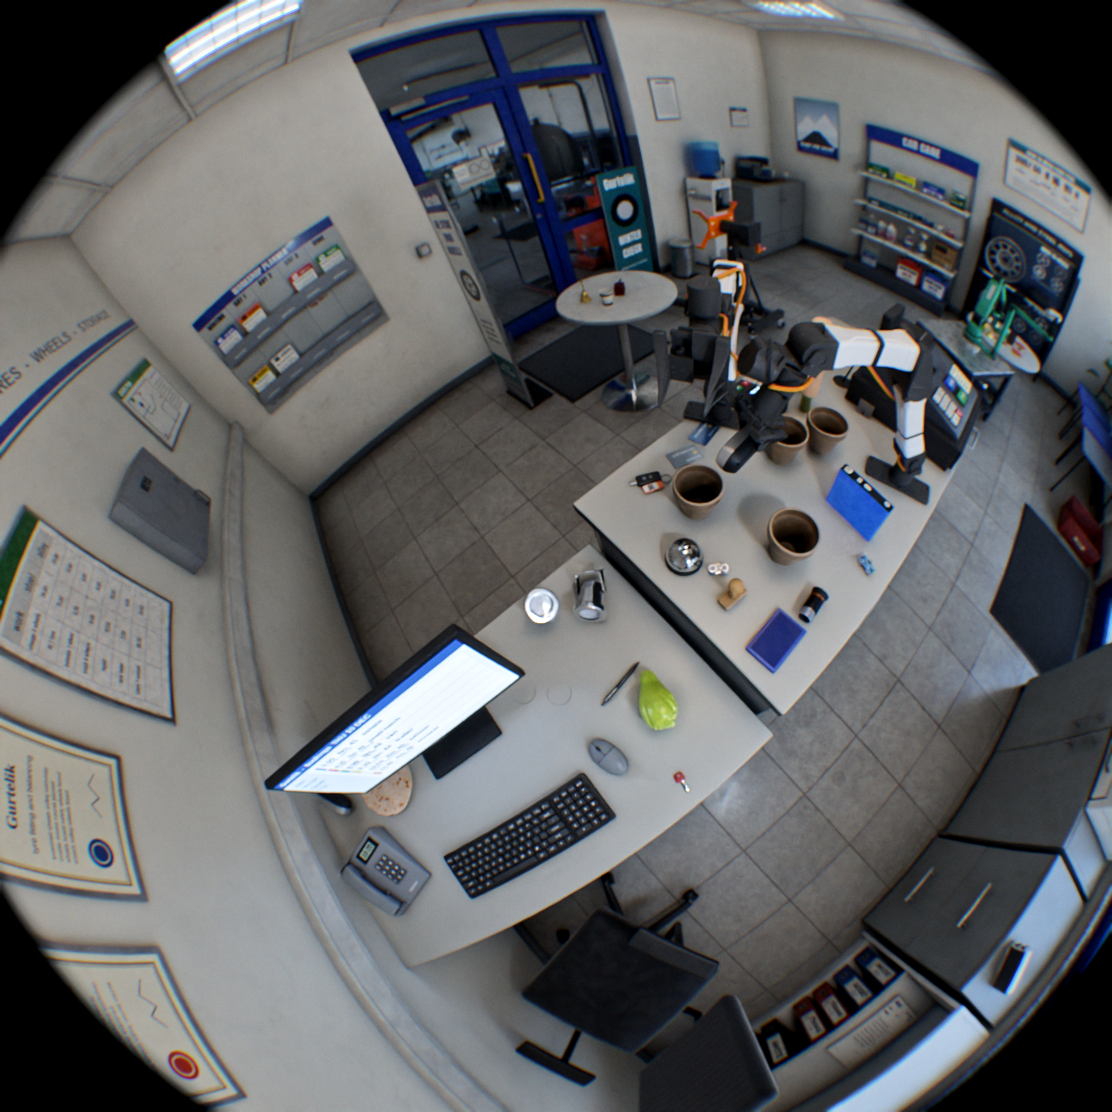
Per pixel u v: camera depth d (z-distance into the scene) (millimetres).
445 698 713
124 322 919
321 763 593
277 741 972
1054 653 981
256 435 2133
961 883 564
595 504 966
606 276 1933
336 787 692
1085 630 905
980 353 1369
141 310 1020
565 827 776
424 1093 265
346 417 2540
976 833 689
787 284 2798
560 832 770
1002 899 342
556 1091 429
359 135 1149
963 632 1275
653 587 913
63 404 488
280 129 828
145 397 1034
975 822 739
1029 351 1261
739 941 1002
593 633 998
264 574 1525
